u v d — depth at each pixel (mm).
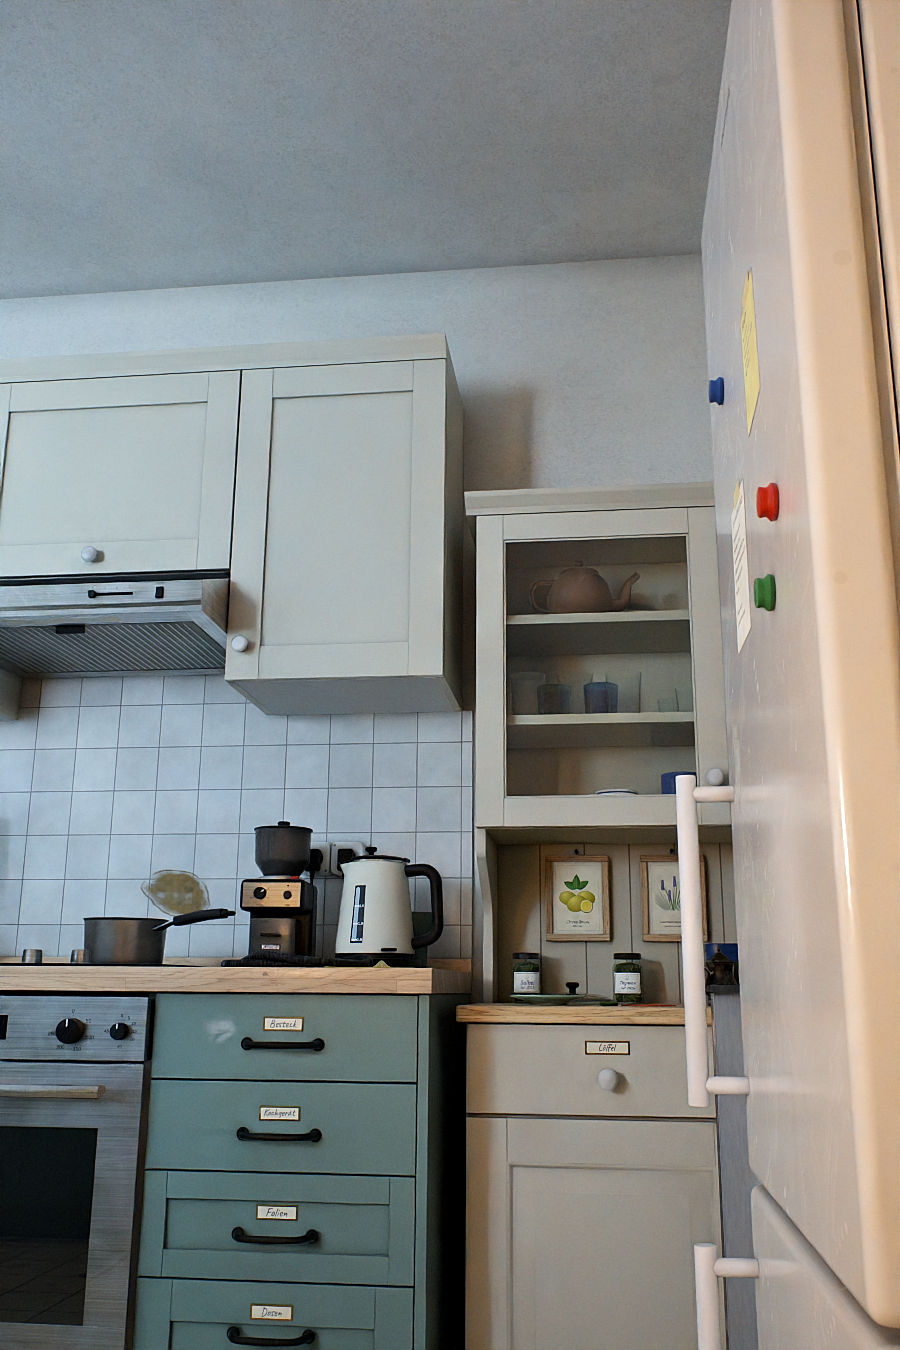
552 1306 1961
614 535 2441
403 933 2315
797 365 832
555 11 2193
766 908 1056
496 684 2391
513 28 2233
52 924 2680
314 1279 1875
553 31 2239
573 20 2213
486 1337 1960
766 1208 1121
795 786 884
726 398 1271
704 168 2609
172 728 2762
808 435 810
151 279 3035
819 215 845
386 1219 1891
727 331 1247
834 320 823
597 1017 2047
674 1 2169
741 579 1173
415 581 2436
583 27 2229
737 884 1278
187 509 2549
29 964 2083
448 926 2571
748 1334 1561
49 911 2688
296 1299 1871
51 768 2774
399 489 2500
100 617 2353
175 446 2591
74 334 3073
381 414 2550
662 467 2784
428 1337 1863
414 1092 1927
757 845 1107
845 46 883
